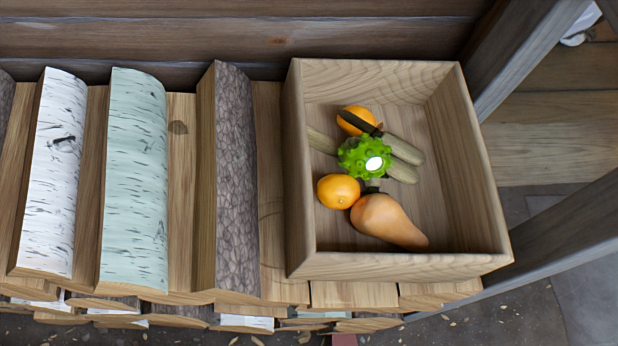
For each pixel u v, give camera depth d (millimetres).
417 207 740
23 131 929
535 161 1344
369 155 711
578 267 1125
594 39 1599
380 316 869
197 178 823
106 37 916
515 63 660
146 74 908
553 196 1266
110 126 813
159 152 830
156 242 722
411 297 672
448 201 727
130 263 675
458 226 685
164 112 905
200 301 803
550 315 1062
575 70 1530
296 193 695
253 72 973
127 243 692
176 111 924
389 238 681
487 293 683
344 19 832
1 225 808
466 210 669
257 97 926
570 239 499
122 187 748
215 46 906
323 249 717
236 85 873
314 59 797
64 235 754
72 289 779
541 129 1409
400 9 787
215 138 790
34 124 871
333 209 757
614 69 1508
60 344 1177
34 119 888
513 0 651
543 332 1039
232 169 759
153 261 698
